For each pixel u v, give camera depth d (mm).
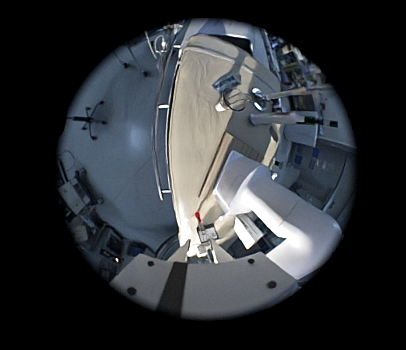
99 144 516
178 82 119
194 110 153
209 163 211
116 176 771
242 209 192
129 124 641
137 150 797
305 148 1931
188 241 112
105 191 734
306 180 3244
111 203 831
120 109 508
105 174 678
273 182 130
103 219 810
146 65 356
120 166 761
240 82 145
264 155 270
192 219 274
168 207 1234
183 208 241
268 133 240
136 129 702
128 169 822
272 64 159
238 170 174
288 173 2482
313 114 657
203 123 171
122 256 730
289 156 2034
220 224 351
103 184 693
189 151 185
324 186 1865
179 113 147
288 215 72
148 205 1103
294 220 61
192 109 151
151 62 356
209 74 121
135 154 802
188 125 163
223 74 126
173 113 149
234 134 203
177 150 177
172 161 187
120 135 636
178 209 243
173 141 168
